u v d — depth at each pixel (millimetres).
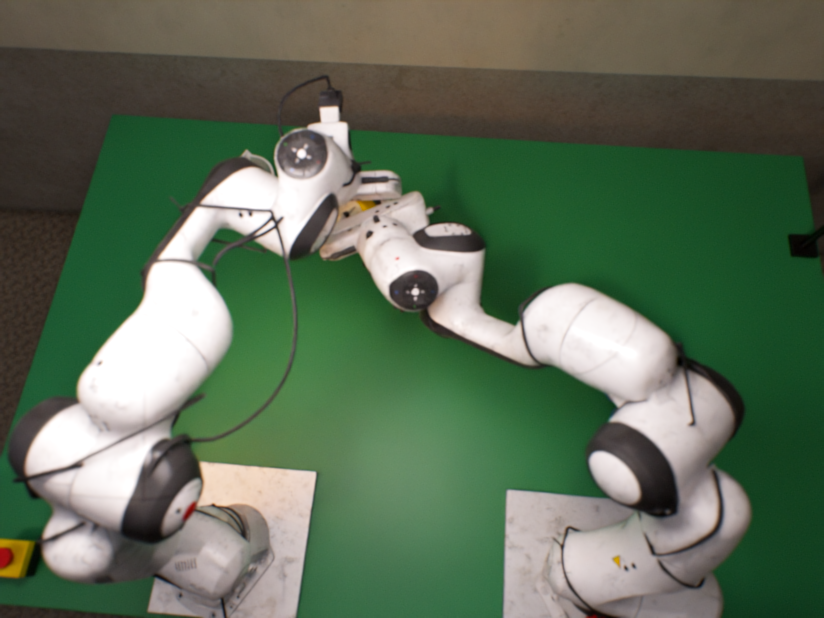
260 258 1535
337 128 938
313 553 1281
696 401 710
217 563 909
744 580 1248
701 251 1517
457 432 1367
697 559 730
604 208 1567
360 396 1401
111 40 1595
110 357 640
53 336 1469
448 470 1337
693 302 1469
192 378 680
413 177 1612
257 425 1382
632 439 674
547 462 1339
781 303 1463
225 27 1525
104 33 1574
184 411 1397
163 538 666
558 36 1477
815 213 2118
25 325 2326
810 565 1256
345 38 1529
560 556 915
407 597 1248
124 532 647
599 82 1609
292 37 1539
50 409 678
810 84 1568
